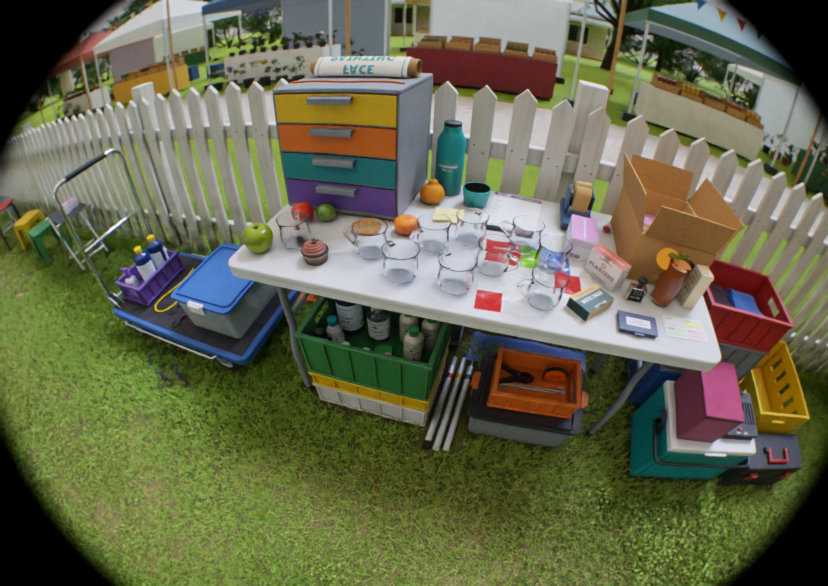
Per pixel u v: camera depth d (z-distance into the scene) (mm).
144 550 822
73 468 975
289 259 907
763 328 931
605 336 755
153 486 1029
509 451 1254
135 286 1447
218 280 1333
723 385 918
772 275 1132
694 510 999
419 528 1042
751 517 912
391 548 984
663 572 822
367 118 820
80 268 1931
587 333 760
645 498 1079
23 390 1172
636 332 749
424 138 1058
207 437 1213
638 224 834
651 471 1093
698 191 917
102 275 1883
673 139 951
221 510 1008
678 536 932
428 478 1165
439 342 1093
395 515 1075
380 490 1142
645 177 974
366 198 994
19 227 1924
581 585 852
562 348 1603
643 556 888
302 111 838
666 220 734
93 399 1255
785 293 1157
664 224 746
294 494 1103
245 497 1070
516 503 1091
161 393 1341
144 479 1041
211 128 1352
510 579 892
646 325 762
